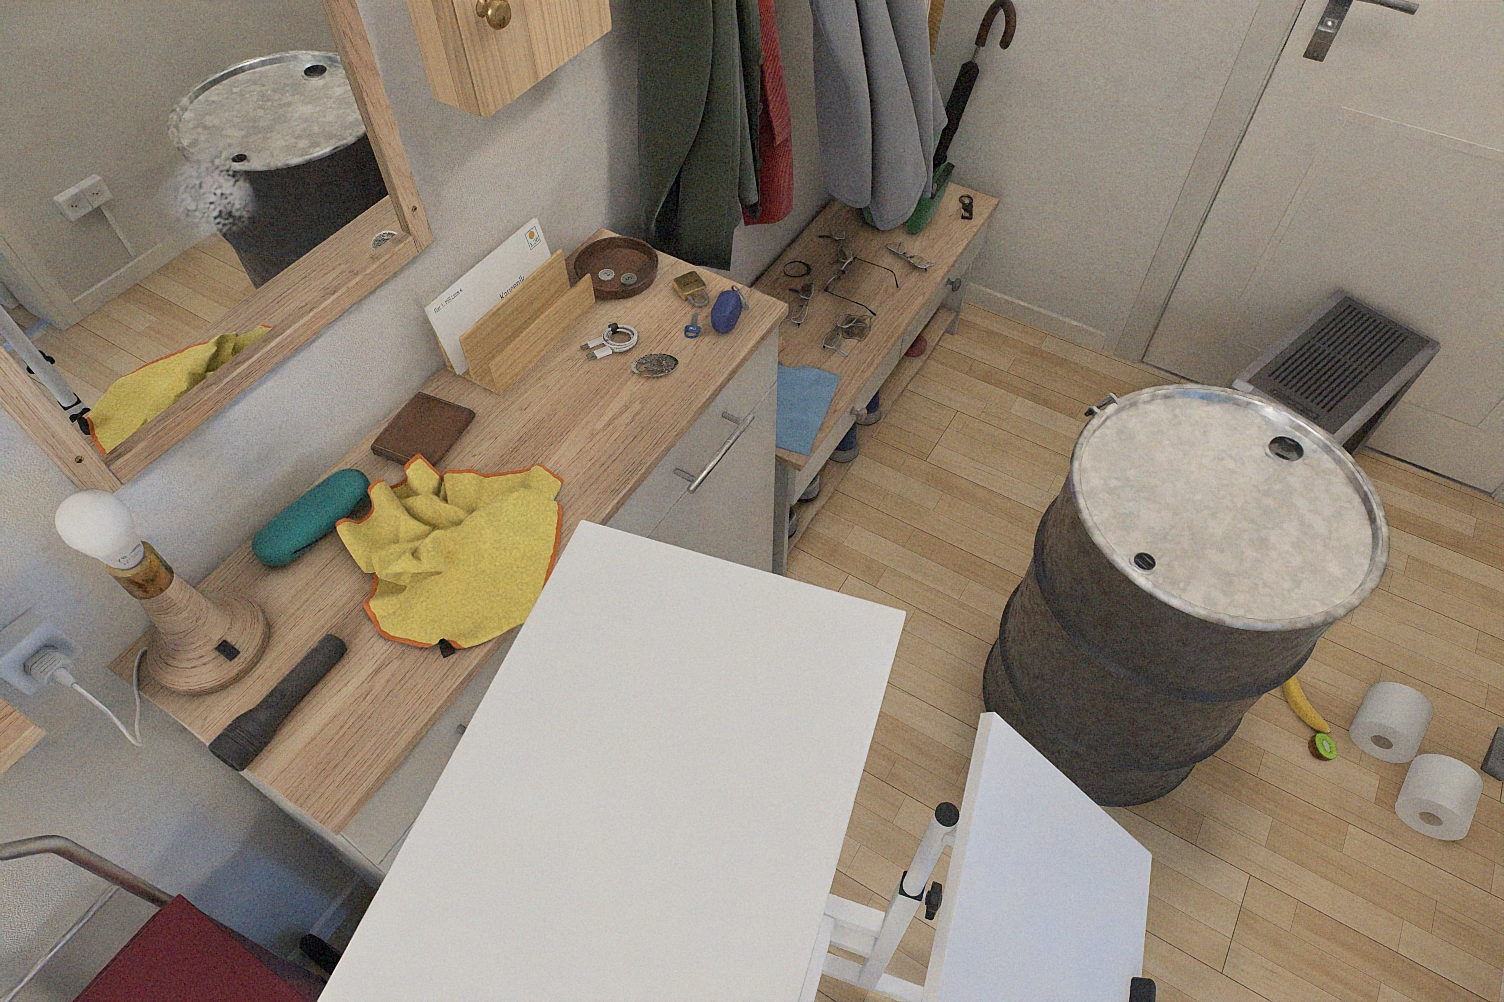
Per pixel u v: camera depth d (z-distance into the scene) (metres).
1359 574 1.407
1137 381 2.631
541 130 1.359
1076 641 1.574
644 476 1.262
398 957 0.641
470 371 1.329
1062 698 1.717
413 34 1.100
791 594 0.811
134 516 1.050
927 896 1.205
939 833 0.995
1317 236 2.178
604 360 1.374
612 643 0.783
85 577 1.030
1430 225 2.037
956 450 2.483
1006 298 2.747
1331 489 1.502
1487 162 1.903
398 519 1.163
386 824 1.088
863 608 0.803
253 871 1.510
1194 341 2.536
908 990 1.641
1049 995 0.837
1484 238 2.000
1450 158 1.932
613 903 0.662
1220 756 1.986
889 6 1.668
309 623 1.115
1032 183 2.463
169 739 1.235
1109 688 1.599
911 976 1.736
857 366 2.023
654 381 1.349
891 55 1.659
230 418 1.105
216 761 1.329
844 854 1.867
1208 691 1.506
